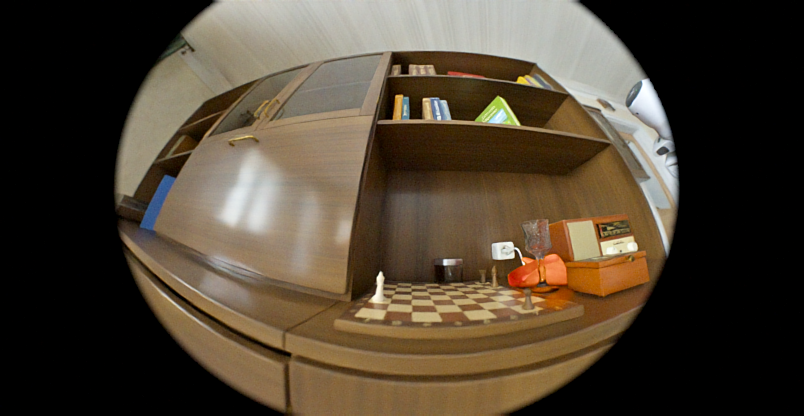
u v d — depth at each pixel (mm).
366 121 421
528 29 741
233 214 321
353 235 293
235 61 996
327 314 175
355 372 90
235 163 406
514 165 599
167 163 634
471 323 134
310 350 100
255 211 320
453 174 674
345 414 60
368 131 401
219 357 79
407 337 127
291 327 121
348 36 971
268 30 806
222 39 751
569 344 77
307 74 676
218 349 84
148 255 147
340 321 139
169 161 611
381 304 208
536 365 75
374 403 68
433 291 300
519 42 865
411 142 521
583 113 470
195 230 306
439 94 669
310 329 126
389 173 699
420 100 712
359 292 295
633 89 149
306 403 64
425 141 512
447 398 67
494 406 56
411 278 501
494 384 69
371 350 103
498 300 202
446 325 135
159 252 188
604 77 851
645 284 106
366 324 137
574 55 797
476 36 906
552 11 545
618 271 134
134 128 492
